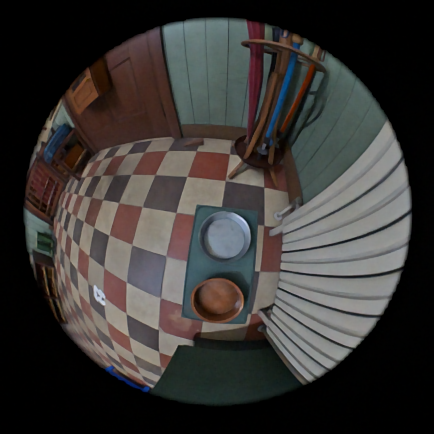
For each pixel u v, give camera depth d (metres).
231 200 0.555
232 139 0.695
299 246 0.257
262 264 0.455
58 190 0.554
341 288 0.090
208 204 0.549
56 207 0.570
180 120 0.594
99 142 0.669
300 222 0.272
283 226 0.383
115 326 0.288
